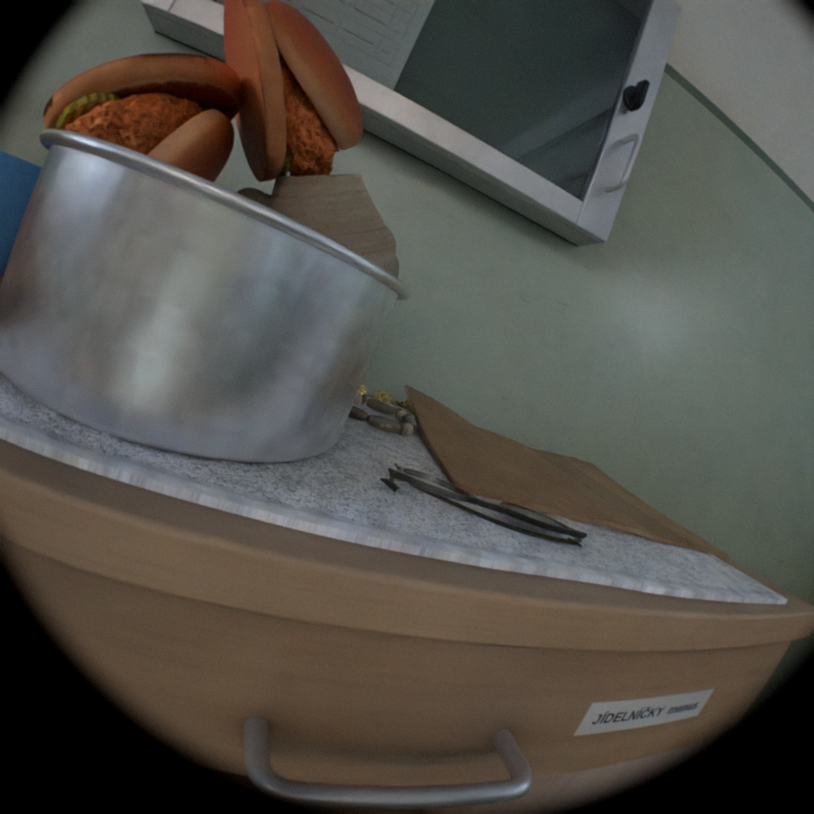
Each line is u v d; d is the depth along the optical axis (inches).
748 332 28.10
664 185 24.47
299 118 8.73
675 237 25.09
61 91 6.46
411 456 11.84
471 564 7.21
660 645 7.99
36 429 5.20
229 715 5.68
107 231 5.76
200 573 5.07
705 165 25.43
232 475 6.64
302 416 7.77
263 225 6.39
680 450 26.99
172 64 7.01
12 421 5.05
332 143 9.80
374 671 6.37
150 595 5.21
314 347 7.48
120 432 5.97
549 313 22.76
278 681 5.88
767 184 27.55
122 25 15.13
